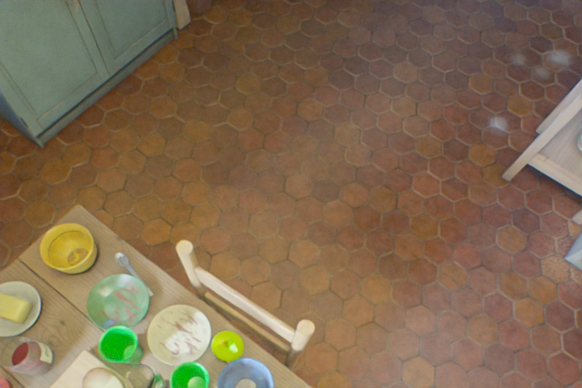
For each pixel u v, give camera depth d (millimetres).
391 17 2251
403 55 2167
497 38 2226
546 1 2327
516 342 1693
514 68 2163
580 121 1806
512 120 2053
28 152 1910
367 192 1896
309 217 1846
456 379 1638
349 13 2251
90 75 1863
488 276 1783
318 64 2145
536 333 1708
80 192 1852
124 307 882
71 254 914
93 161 1905
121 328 768
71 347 857
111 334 777
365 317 1708
